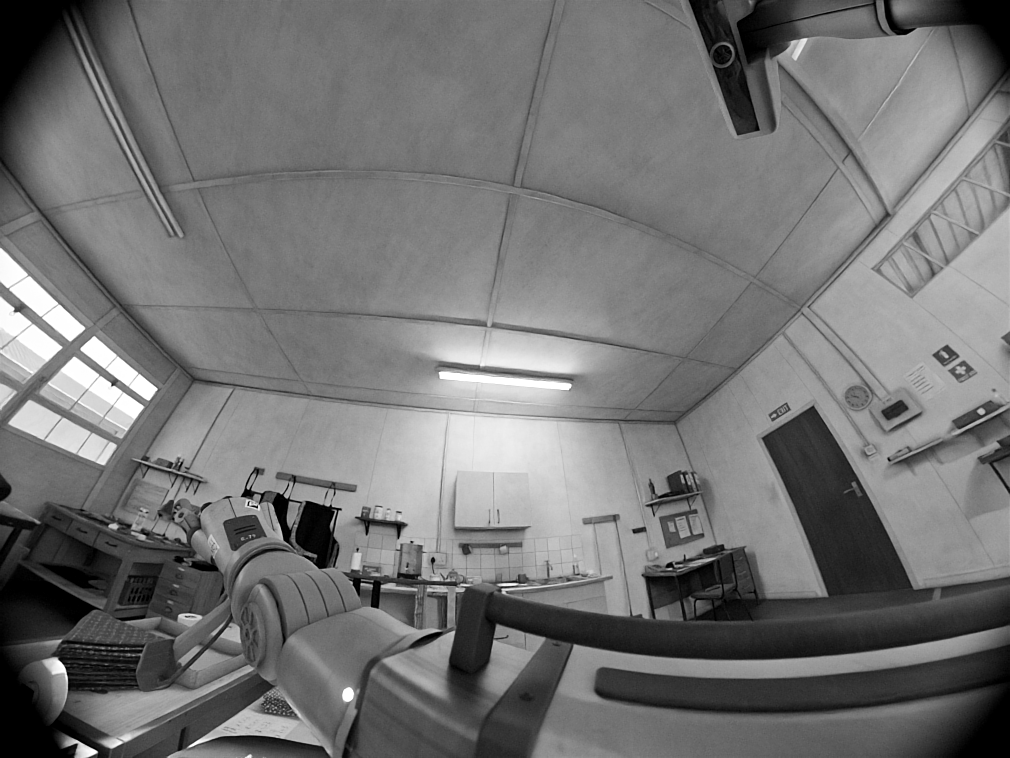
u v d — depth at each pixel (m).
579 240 1.624
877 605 0.785
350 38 0.600
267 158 0.930
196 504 1.671
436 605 1.560
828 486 1.601
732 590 1.753
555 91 0.903
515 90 0.899
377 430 2.927
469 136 1.076
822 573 1.403
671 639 0.061
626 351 2.574
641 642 0.064
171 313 1.571
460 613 0.087
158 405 1.883
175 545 1.225
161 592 0.890
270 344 2.142
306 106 0.789
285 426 2.592
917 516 0.806
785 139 0.896
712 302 2.043
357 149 1.036
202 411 2.282
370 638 0.082
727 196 1.274
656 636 0.064
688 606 2.203
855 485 1.350
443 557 2.201
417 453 2.882
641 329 2.325
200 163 0.800
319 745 0.209
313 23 0.504
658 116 0.960
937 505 0.692
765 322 2.232
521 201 1.402
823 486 1.651
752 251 1.585
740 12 0.078
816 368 1.879
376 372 2.640
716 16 0.090
